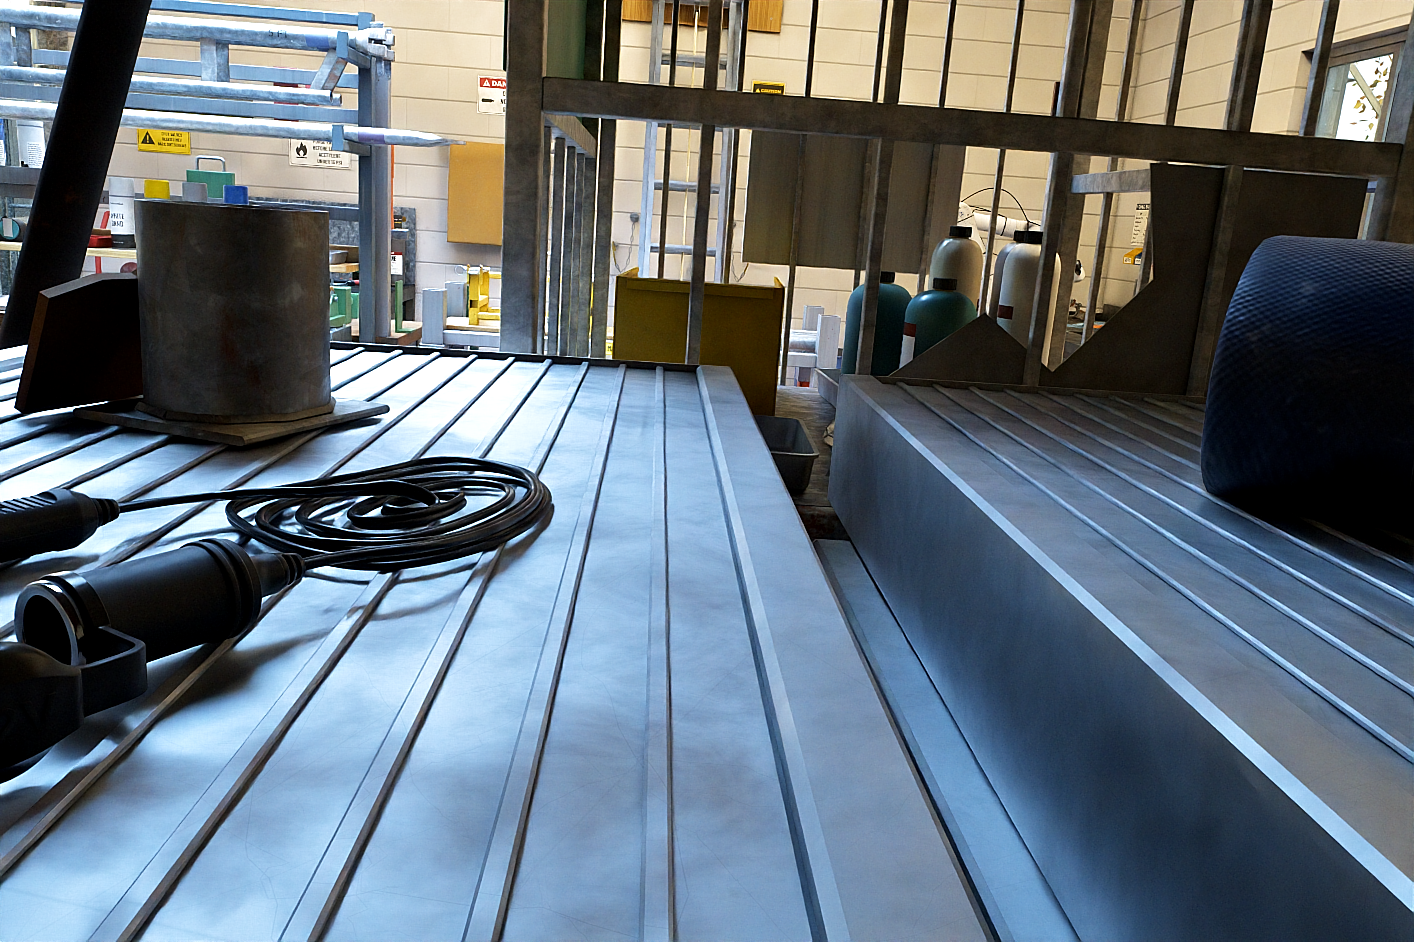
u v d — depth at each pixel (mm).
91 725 246
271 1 5139
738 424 630
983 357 967
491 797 228
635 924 190
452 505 420
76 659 243
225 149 5284
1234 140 911
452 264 5458
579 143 1317
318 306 552
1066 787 372
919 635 580
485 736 254
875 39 5297
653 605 338
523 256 906
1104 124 903
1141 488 560
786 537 410
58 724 219
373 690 273
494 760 243
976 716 475
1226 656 321
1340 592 401
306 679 270
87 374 561
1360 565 450
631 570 378
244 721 252
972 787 452
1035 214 5527
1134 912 318
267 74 3076
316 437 547
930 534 570
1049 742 390
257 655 288
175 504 381
